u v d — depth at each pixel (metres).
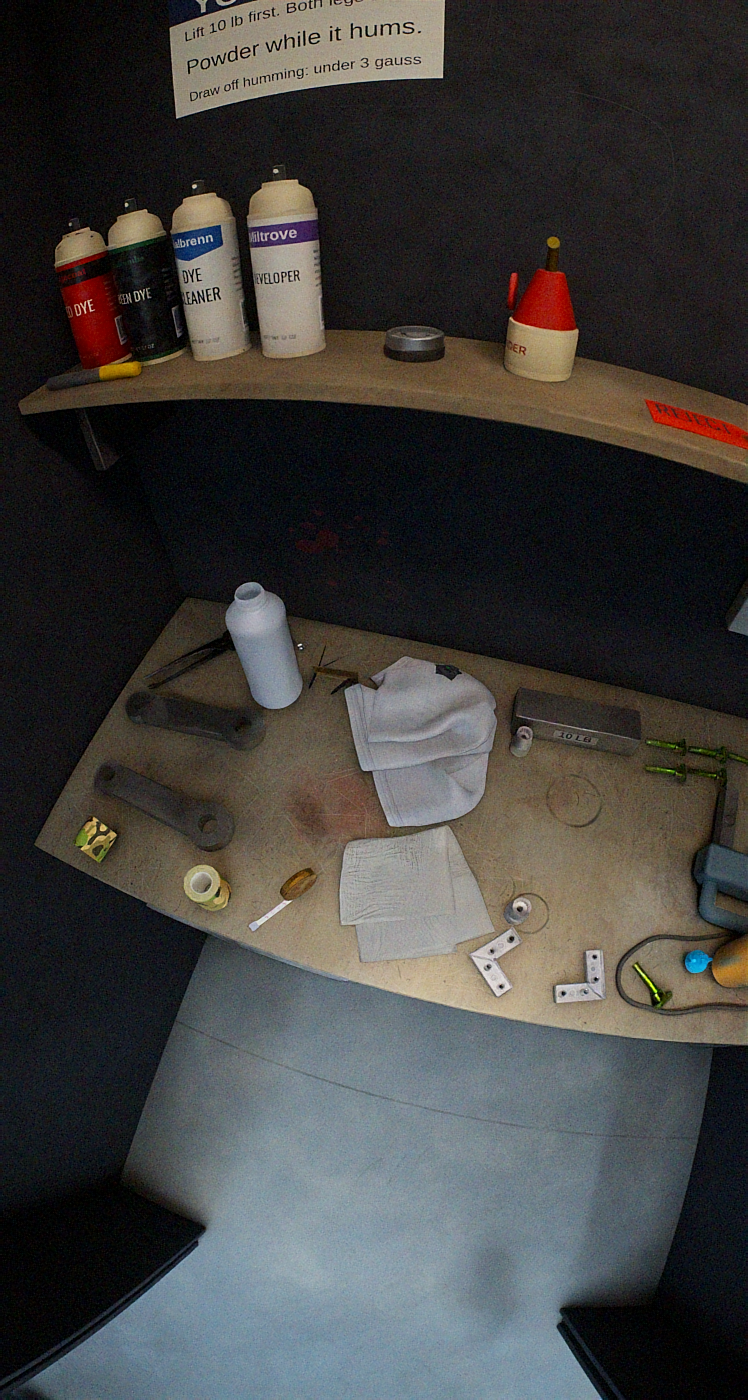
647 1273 0.741
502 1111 1.107
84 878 0.811
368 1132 1.074
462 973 0.587
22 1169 0.556
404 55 0.226
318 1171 0.998
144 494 0.776
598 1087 1.130
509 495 0.631
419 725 0.781
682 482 0.537
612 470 0.558
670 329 0.401
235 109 0.283
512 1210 0.924
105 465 0.537
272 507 0.747
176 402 0.621
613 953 0.594
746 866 0.608
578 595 0.728
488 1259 0.831
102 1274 0.470
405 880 0.654
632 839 0.689
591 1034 1.226
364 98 0.271
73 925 0.784
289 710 0.817
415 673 0.819
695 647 0.733
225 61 0.230
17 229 0.329
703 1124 1.008
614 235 0.342
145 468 0.733
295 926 0.619
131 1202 0.824
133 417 0.554
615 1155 1.000
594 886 0.650
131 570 0.801
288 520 0.761
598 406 0.370
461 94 0.256
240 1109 1.092
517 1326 0.677
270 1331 0.654
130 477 0.728
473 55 0.217
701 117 0.209
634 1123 1.053
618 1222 0.867
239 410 0.617
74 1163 0.724
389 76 0.248
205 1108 1.082
